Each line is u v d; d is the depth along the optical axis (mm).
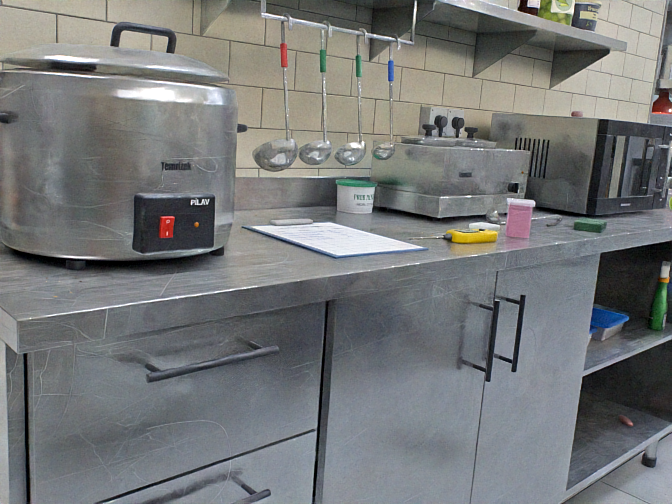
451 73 2121
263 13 1363
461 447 1405
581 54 2405
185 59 998
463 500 1451
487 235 1409
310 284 999
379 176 1795
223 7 1431
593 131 1911
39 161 915
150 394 874
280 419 1039
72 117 897
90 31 1348
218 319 925
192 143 970
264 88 1657
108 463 852
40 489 797
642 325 2278
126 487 876
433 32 2030
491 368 1344
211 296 883
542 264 1489
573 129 1956
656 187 2177
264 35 1628
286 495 1080
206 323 913
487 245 1384
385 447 1231
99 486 849
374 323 1146
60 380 788
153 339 862
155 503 912
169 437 907
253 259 1098
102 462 846
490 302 1376
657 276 2348
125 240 943
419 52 2004
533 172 2064
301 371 1050
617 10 2749
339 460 1151
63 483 815
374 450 1211
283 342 1014
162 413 892
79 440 819
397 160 1742
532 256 1412
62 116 897
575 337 1665
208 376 931
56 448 801
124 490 875
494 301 1322
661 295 2217
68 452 812
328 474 1139
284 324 1008
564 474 1771
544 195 2042
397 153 1740
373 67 1890
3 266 941
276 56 1662
